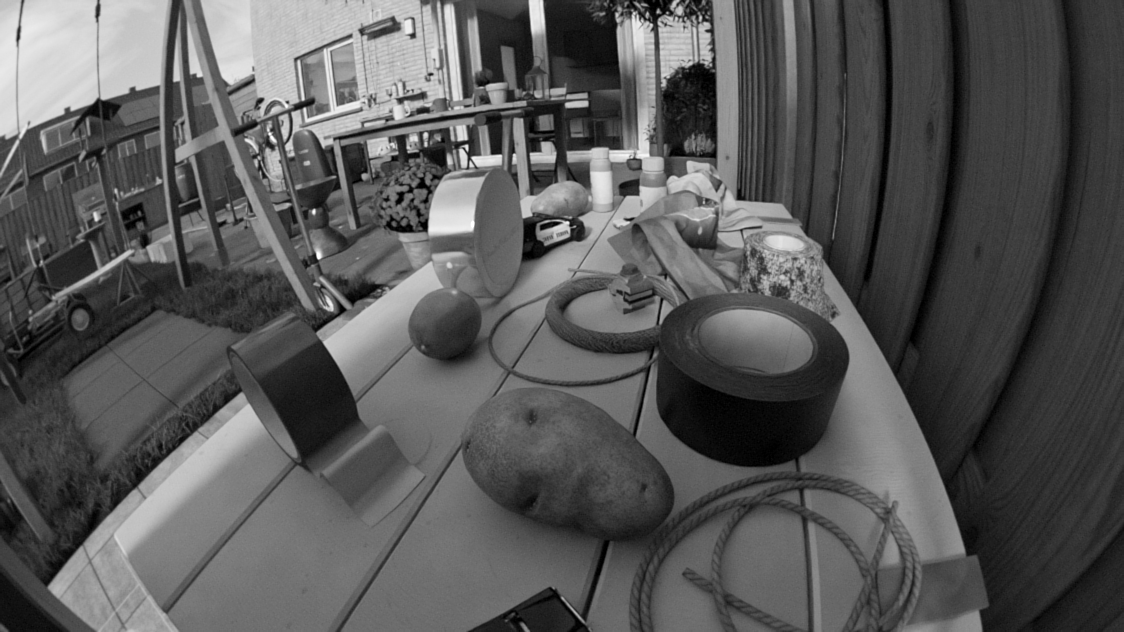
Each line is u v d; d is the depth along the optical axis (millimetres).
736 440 210
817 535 164
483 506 209
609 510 160
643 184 557
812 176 796
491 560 178
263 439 254
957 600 95
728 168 1283
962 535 186
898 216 390
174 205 1794
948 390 264
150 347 1435
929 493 161
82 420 884
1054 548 78
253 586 147
